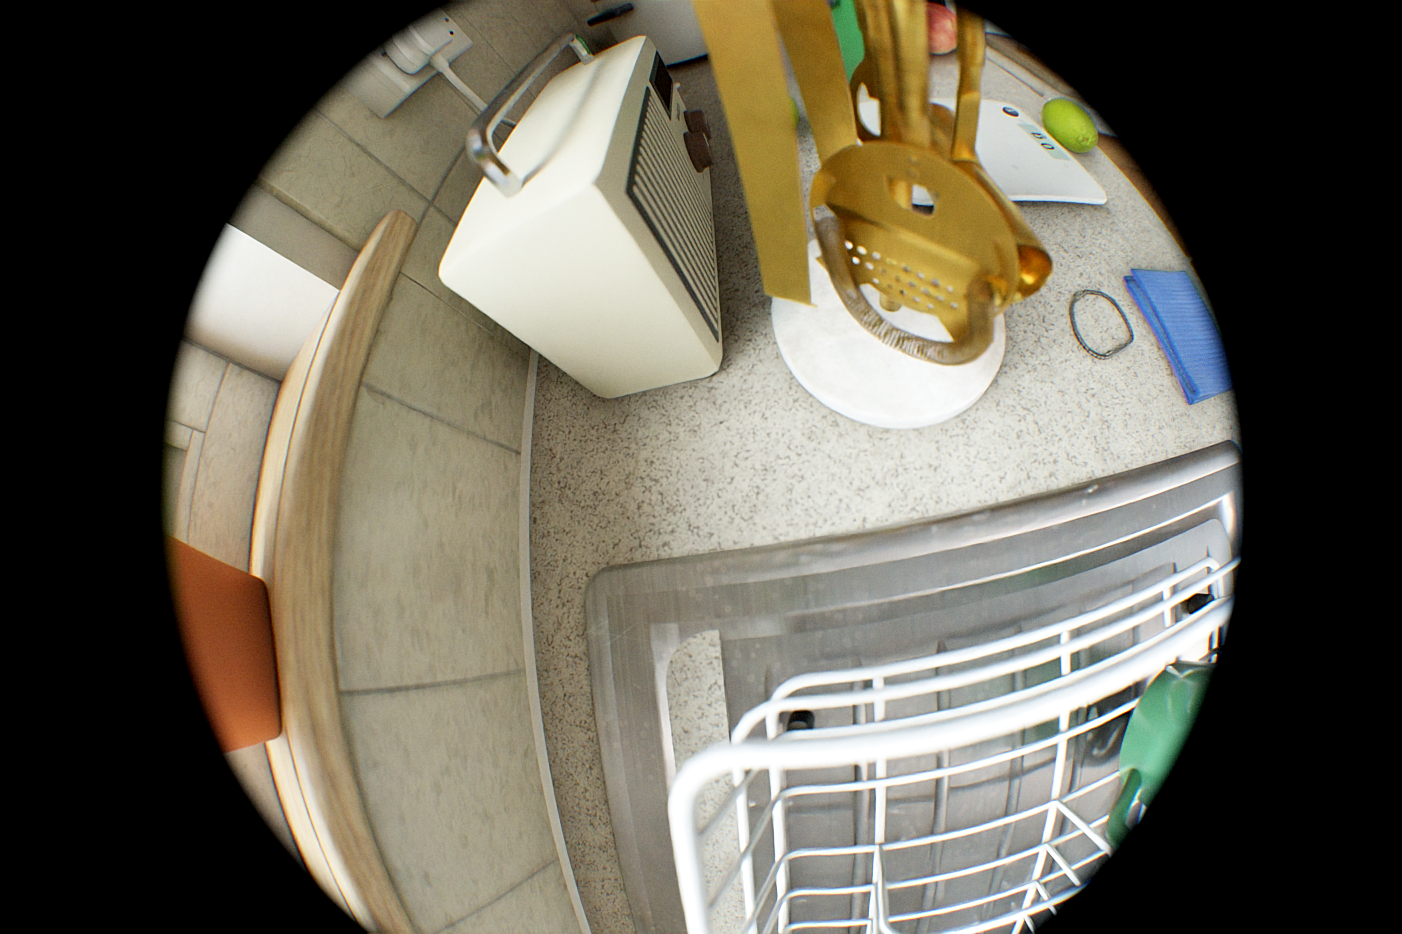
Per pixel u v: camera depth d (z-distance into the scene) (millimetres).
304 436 102
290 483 96
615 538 233
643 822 186
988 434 171
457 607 193
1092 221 153
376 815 99
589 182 101
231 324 104
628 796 193
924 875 128
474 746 173
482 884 130
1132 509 127
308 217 101
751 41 54
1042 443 159
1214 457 95
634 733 201
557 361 201
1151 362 129
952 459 177
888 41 53
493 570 226
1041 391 162
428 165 174
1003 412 170
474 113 207
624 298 156
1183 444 113
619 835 187
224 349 115
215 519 115
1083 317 155
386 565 154
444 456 202
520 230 112
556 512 253
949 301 120
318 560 101
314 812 64
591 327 174
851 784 142
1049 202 170
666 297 160
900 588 172
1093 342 150
